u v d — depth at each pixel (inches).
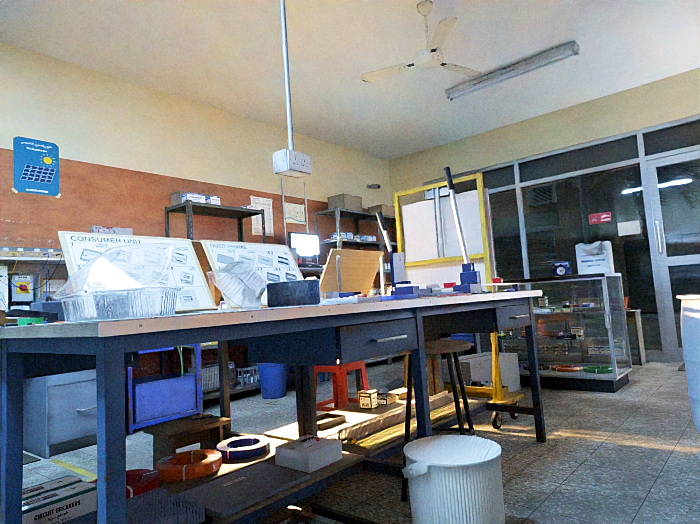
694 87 194.50
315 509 70.97
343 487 86.72
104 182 161.89
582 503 74.81
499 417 117.01
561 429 113.92
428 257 136.02
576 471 87.70
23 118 146.36
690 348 89.28
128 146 169.39
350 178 260.19
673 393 144.28
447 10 142.17
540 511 72.87
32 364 64.60
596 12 149.36
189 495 65.97
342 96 195.47
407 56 167.03
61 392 122.04
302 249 213.02
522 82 194.45
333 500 81.39
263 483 68.32
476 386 129.28
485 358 154.79
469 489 56.38
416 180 276.41
